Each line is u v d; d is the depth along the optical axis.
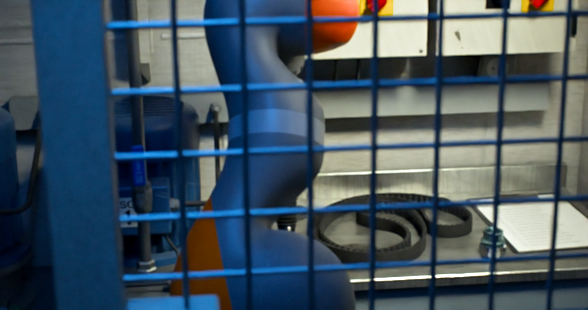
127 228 2.040
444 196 2.443
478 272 2.041
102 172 0.622
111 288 0.645
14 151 2.118
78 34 0.596
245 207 0.653
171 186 2.093
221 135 2.378
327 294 1.345
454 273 2.038
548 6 2.198
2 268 2.106
